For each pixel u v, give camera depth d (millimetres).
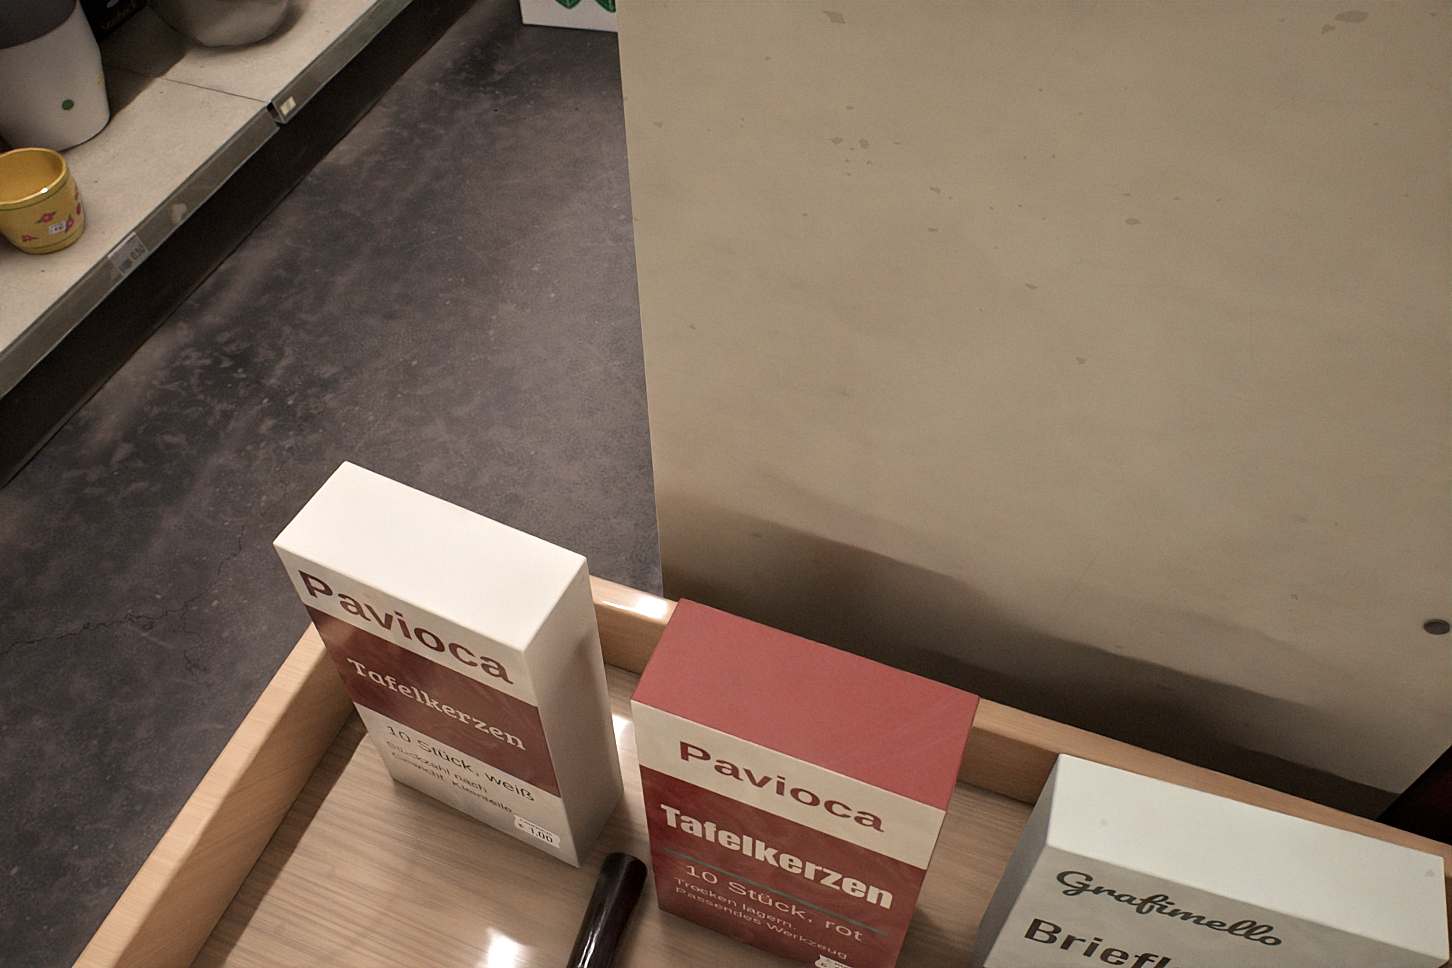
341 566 436
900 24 367
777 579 619
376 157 2179
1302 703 540
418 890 562
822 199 427
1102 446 467
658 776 439
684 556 635
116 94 1984
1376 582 468
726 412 534
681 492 592
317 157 2157
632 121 432
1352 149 345
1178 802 402
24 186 1745
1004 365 454
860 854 423
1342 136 343
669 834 479
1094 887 406
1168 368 427
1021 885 430
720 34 392
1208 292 398
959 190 403
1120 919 419
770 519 582
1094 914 422
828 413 510
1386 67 325
